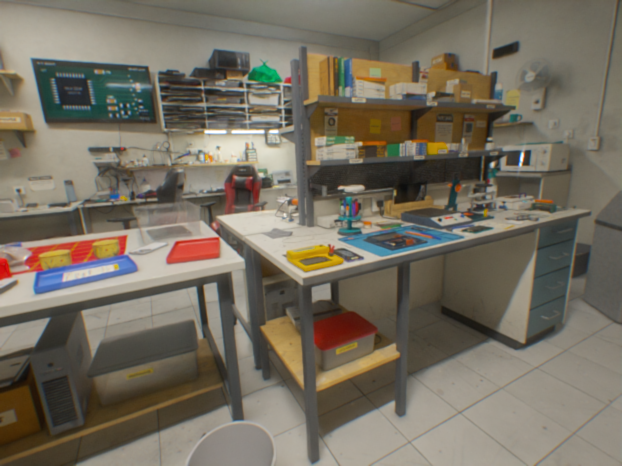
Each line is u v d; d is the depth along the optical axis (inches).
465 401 57.99
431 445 49.59
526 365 66.85
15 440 45.23
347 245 50.98
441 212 63.75
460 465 46.24
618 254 79.77
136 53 146.63
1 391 43.81
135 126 151.65
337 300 70.83
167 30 150.59
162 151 156.82
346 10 159.57
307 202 64.32
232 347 46.83
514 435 50.68
